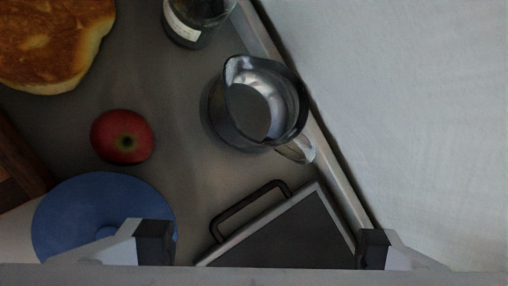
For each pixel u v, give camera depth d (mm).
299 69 584
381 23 397
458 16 325
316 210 652
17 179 430
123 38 526
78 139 517
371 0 389
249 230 606
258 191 609
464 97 372
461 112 386
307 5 474
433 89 397
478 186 433
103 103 525
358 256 167
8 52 433
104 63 520
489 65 330
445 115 406
